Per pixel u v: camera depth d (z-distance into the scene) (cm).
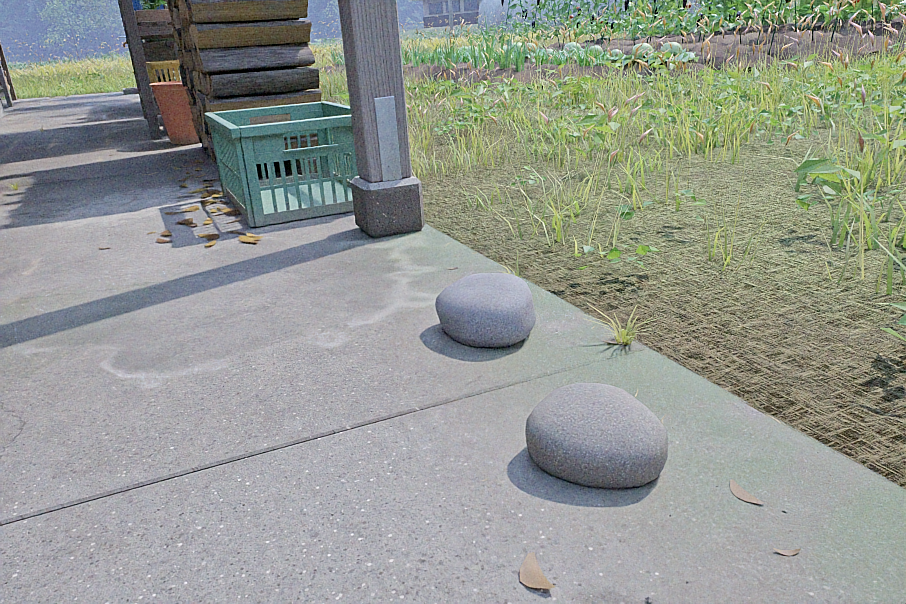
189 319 107.2
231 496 64.2
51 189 221.3
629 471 59.9
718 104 294.0
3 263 143.7
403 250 134.1
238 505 62.9
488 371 84.1
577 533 56.5
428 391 80.5
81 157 287.1
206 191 202.9
